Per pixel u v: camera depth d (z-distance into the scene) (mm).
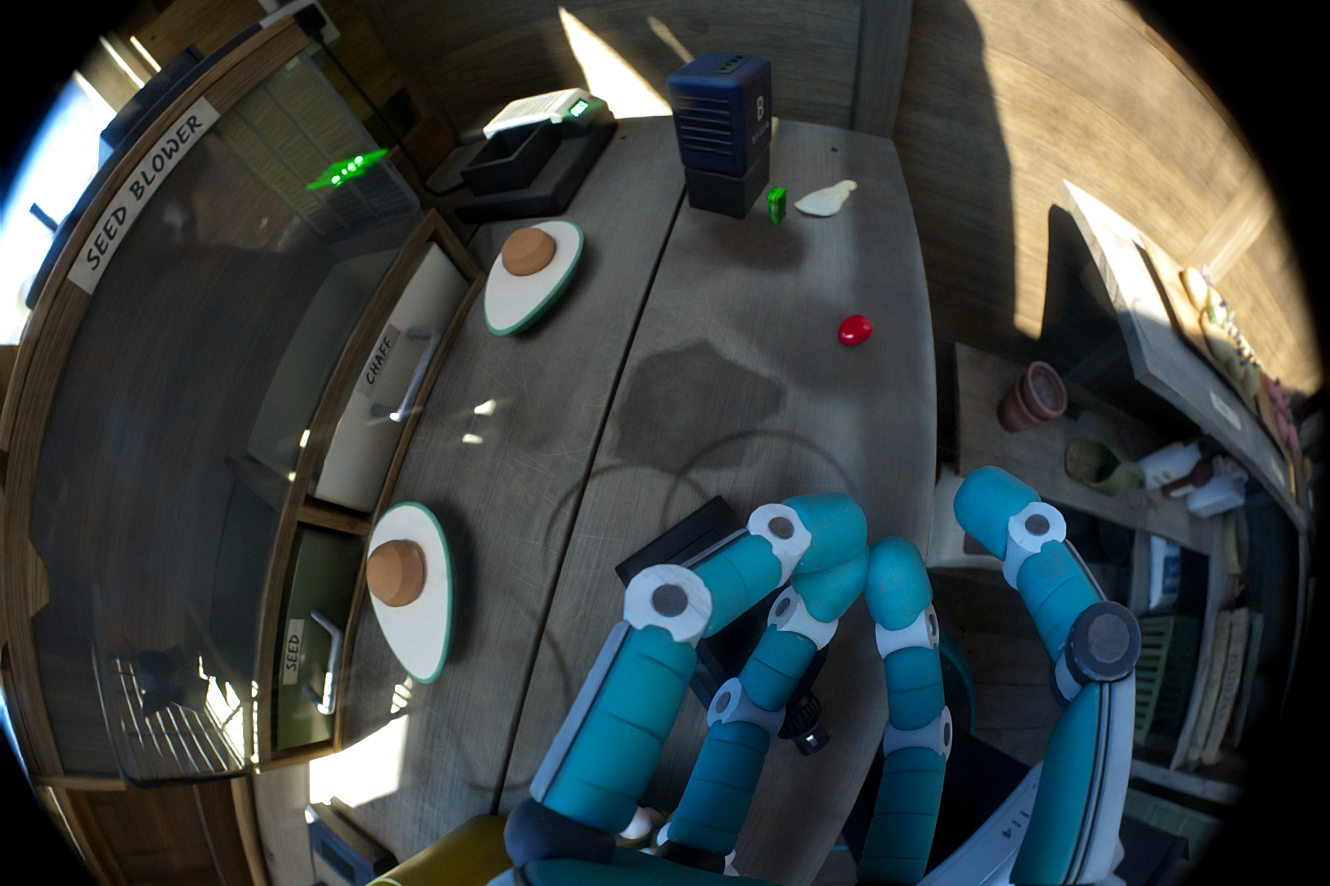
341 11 152
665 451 223
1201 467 208
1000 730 665
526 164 270
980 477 79
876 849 55
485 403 259
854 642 173
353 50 210
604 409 239
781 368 223
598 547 215
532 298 239
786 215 258
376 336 294
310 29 124
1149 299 133
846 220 247
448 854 119
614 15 253
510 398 255
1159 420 368
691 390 230
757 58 162
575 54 313
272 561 161
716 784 81
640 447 227
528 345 265
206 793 154
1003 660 734
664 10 239
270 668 154
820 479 201
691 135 205
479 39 284
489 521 232
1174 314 114
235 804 172
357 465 220
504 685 201
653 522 213
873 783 522
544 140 277
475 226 331
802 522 92
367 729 207
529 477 235
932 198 361
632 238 278
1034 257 338
